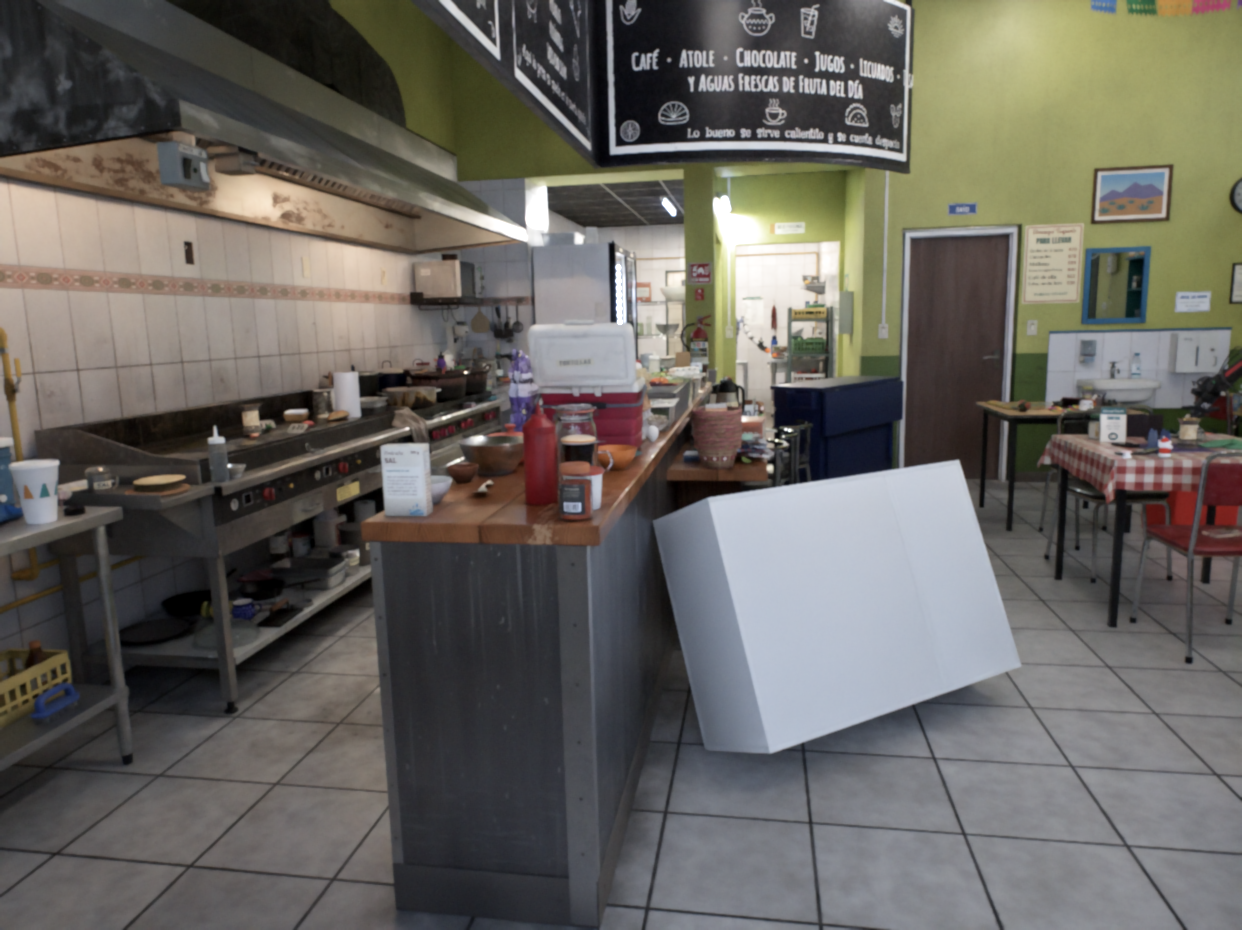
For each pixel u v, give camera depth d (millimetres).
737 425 3338
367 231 5608
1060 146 6479
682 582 2747
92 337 3311
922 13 6489
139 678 3413
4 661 2928
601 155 4956
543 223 7810
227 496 3013
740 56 4789
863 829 2285
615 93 4875
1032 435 6848
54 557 3135
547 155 7137
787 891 2045
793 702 2517
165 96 2510
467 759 1917
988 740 2744
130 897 2084
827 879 2085
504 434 2614
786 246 12175
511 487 2217
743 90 4819
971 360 6914
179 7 3594
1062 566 4350
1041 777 2518
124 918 2010
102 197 3360
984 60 6470
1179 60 6256
